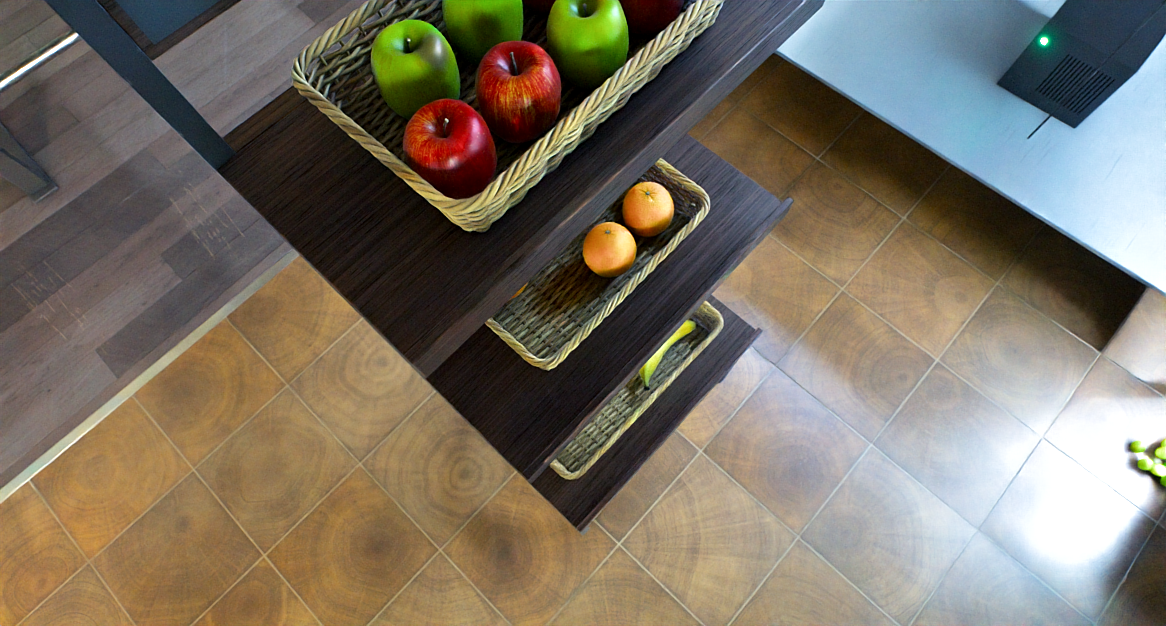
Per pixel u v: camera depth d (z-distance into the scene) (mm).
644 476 1487
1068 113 1512
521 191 497
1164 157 1497
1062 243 1679
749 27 576
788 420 1527
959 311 1617
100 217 1768
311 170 531
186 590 1417
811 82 1883
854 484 1471
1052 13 1660
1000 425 1512
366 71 540
